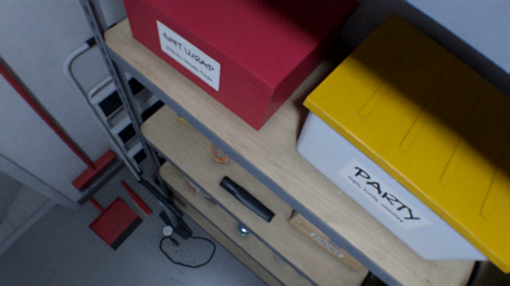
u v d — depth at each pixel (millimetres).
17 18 769
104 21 594
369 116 397
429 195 358
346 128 383
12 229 1616
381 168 395
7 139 1005
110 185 1820
